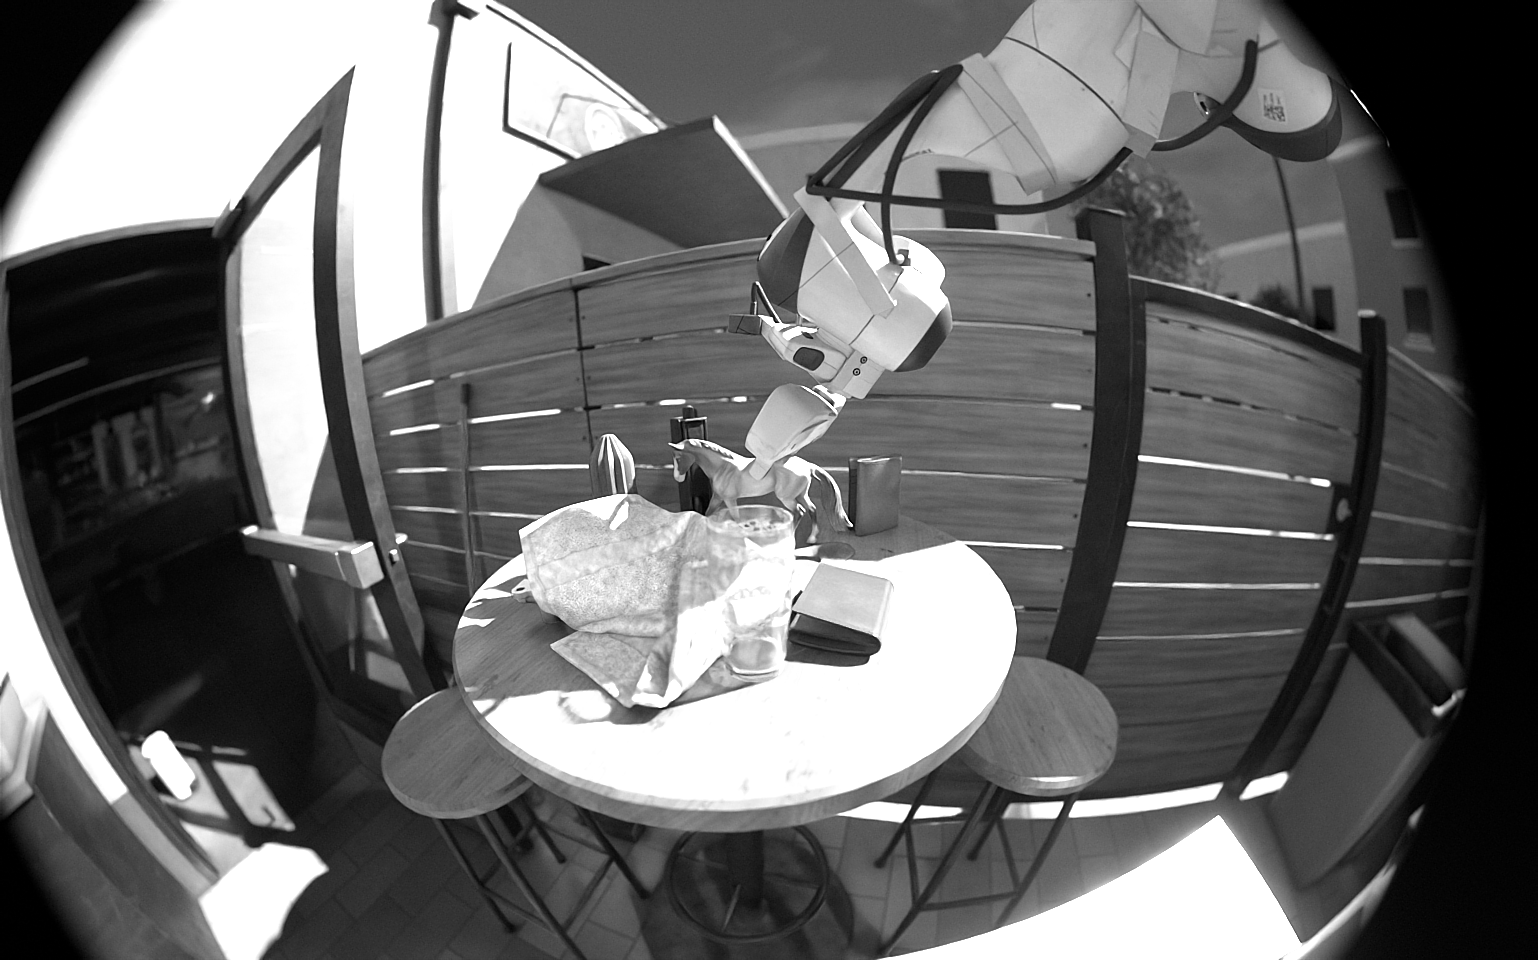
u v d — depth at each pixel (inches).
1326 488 15.79
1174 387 22.83
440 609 62.69
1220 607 24.97
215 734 47.93
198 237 24.21
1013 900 23.92
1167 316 21.31
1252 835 18.54
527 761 10.81
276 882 27.24
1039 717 22.30
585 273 35.97
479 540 53.07
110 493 120.76
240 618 93.65
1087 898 6.83
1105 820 34.05
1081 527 28.65
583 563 16.21
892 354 13.94
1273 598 21.52
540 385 42.06
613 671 14.31
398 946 26.26
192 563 145.82
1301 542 18.70
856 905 34.41
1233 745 26.00
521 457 45.92
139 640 70.06
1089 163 6.44
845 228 11.54
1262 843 16.35
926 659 13.63
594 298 37.00
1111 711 20.69
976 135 7.51
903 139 8.36
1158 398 23.79
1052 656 32.53
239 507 187.98
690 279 33.62
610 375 39.02
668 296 34.74
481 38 51.46
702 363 35.75
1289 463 18.20
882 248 14.13
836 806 9.60
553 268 91.32
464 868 27.48
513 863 22.93
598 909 35.77
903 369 14.52
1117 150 5.89
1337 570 15.71
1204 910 4.05
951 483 31.82
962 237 25.10
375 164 44.96
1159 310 21.49
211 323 130.03
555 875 39.62
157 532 130.52
